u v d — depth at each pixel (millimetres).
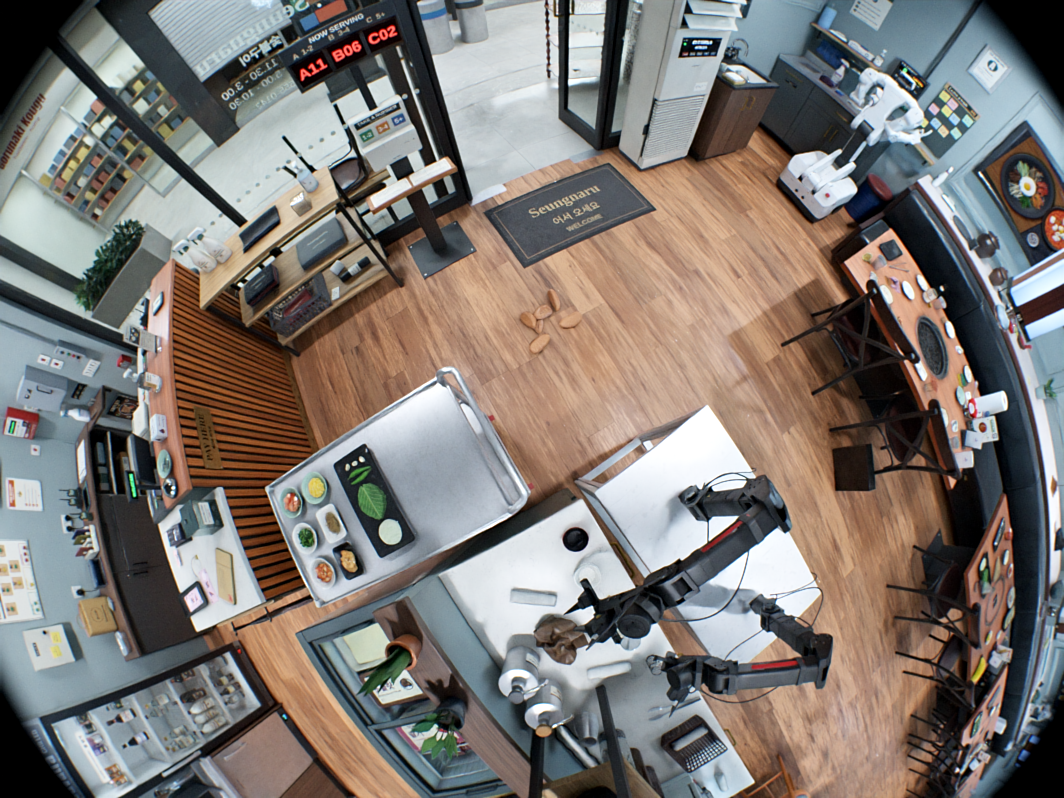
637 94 1662
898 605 1487
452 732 544
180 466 864
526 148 2355
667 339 1984
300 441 1771
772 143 2344
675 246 2110
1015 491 993
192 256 1096
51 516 772
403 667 560
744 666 541
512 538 958
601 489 954
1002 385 1069
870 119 1193
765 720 1431
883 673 1360
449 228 2201
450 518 1024
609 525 1668
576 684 853
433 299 2107
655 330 1998
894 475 1709
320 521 1015
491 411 1950
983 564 830
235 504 1060
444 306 2092
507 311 2063
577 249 2130
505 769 588
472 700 641
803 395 1873
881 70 1012
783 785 1218
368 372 2035
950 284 1306
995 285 1026
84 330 893
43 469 808
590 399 1937
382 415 1096
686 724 770
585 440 1895
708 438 965
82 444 1172
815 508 1728
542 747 663
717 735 717
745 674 515
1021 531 891
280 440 1584
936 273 1391
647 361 1964
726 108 1644
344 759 1480
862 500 1703
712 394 1907
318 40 627
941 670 911
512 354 2008
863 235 1606
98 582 916
